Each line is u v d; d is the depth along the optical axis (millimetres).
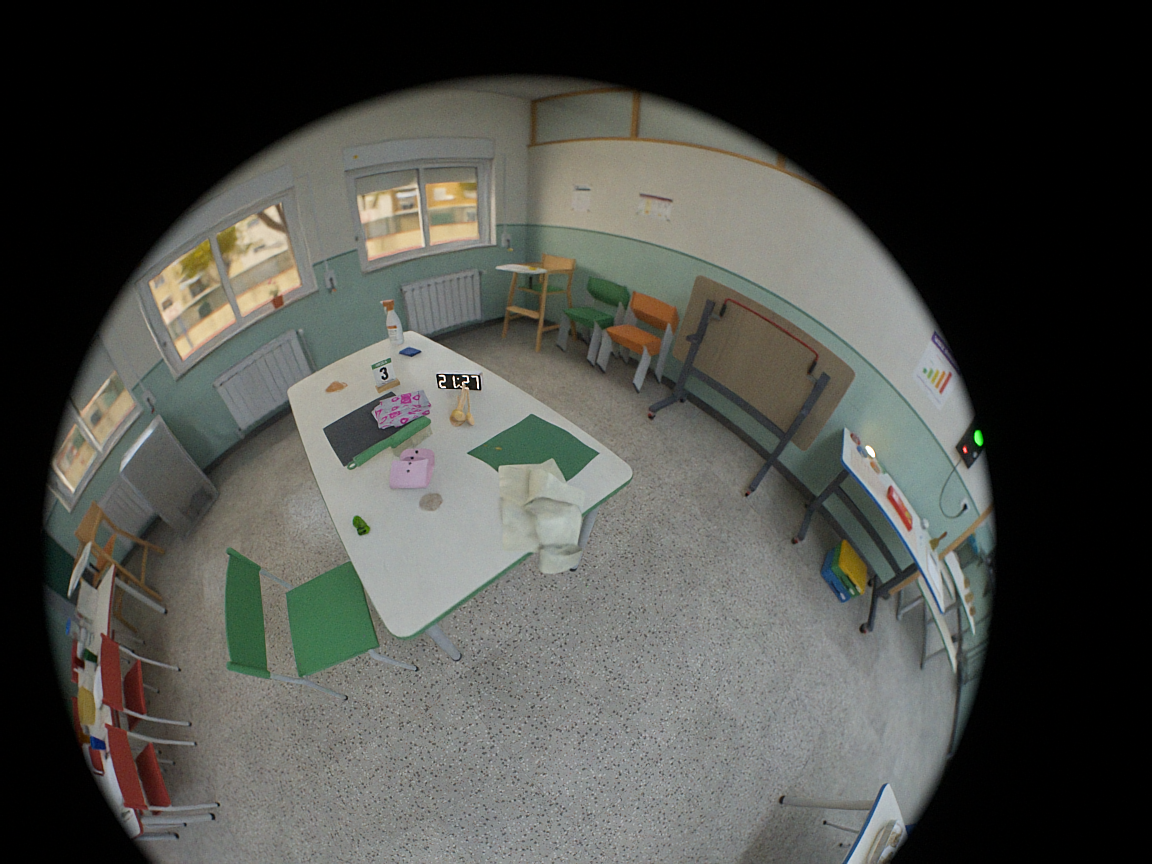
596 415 2000
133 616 1133
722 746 997
